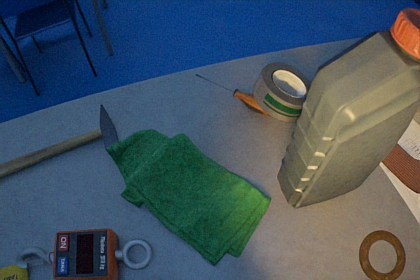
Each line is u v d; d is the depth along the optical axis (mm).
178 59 2040
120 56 2082
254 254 490
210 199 535
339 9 2385
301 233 505
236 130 623
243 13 2324
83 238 463
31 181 569
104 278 433
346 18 2312
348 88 300
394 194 534
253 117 640
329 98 314
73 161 593
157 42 2148
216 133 620
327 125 331
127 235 512
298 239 500
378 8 2431
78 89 1927
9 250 491
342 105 300
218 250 487
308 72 710
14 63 1831
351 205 528
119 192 556
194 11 2352
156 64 2020
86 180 570
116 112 657
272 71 610
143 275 474
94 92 1905
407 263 460
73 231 473
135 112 655
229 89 683
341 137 335
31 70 2064
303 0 2446
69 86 1947
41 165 589
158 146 580
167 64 2016
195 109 654
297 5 2398
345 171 419
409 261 461
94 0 1686
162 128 630
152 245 502
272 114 599
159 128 630
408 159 569
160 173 545
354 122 304
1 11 1366
